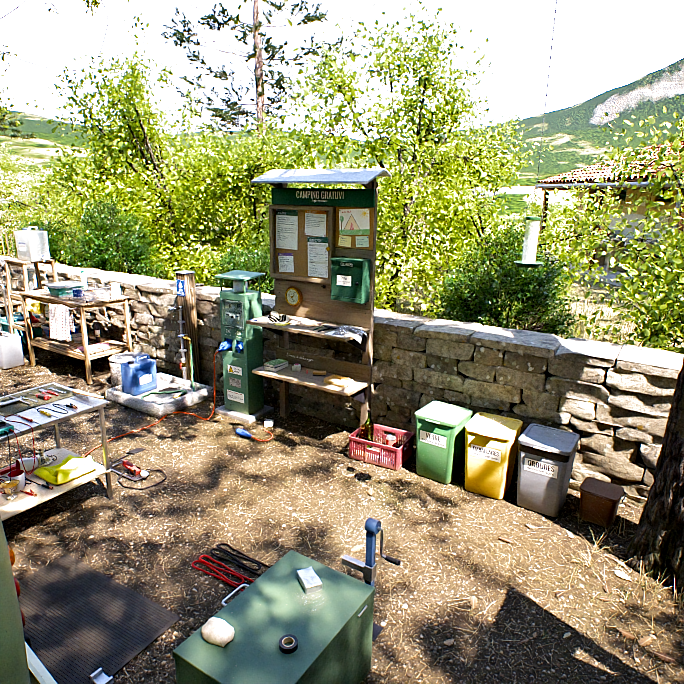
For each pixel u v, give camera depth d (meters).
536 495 3.248
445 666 2.205
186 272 4.934
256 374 4.544
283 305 4.335
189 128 10.463
